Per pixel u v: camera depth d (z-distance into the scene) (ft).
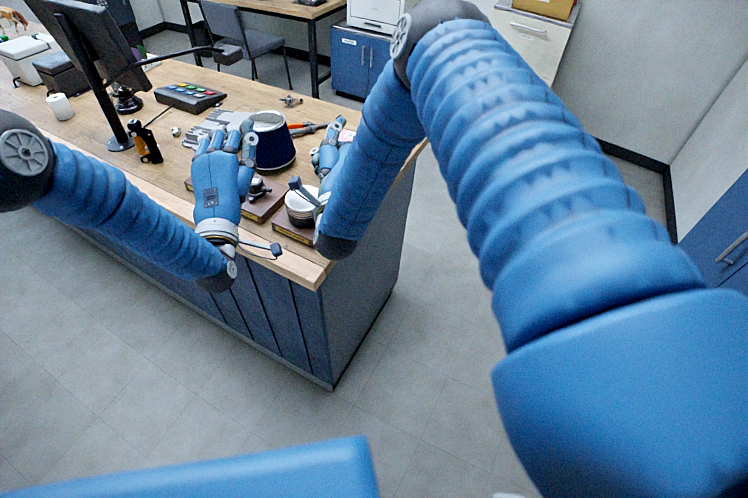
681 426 0.345
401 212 4.664
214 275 2.198
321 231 2.191
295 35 11.501
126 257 5.745
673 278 0.461
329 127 2.771
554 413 0.438
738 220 2.927
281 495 0.425
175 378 5.064
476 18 1.093
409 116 1.410
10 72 4.678
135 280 6.085
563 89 8.997
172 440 4.516
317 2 8.602
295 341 4.296
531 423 0.475
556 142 0.667
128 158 3.663
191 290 5.021
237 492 0.422
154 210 1.681
